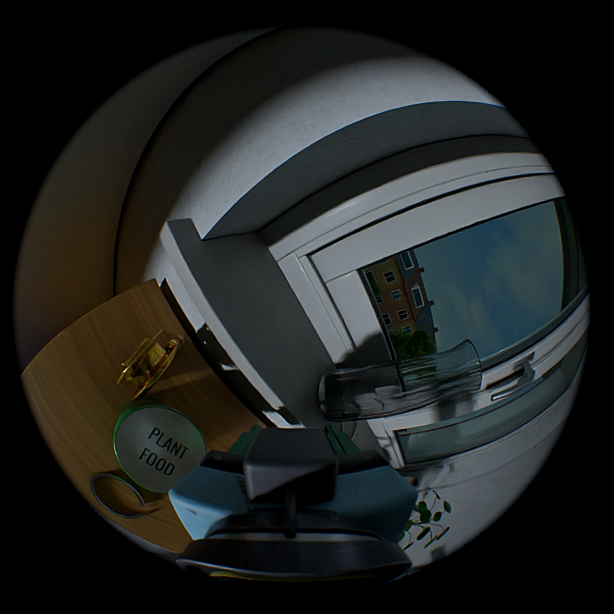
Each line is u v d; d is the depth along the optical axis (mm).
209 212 126
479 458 254
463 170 94
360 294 233
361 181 154
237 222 156
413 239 174
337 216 183
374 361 273
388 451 382
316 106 61
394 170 133
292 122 72
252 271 190
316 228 198
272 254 235
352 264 218
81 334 81
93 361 87
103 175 72
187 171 112
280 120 73
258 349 162
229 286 157
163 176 123
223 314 142
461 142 73
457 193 122
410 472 429
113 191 113
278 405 166
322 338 270
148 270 209
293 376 190
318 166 115
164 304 185
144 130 66
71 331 69
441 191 123
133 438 62
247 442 102
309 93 55
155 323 168
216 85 52
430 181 123
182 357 186
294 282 243
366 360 278
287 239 217
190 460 90
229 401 218
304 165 105
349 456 70
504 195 82
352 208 173
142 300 159
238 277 170
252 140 86
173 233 117
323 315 250
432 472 364
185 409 162
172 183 124
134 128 51
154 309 171
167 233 116
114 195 121
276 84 52
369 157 124
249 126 79
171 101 50
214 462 58
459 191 119
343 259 220
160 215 149
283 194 146
